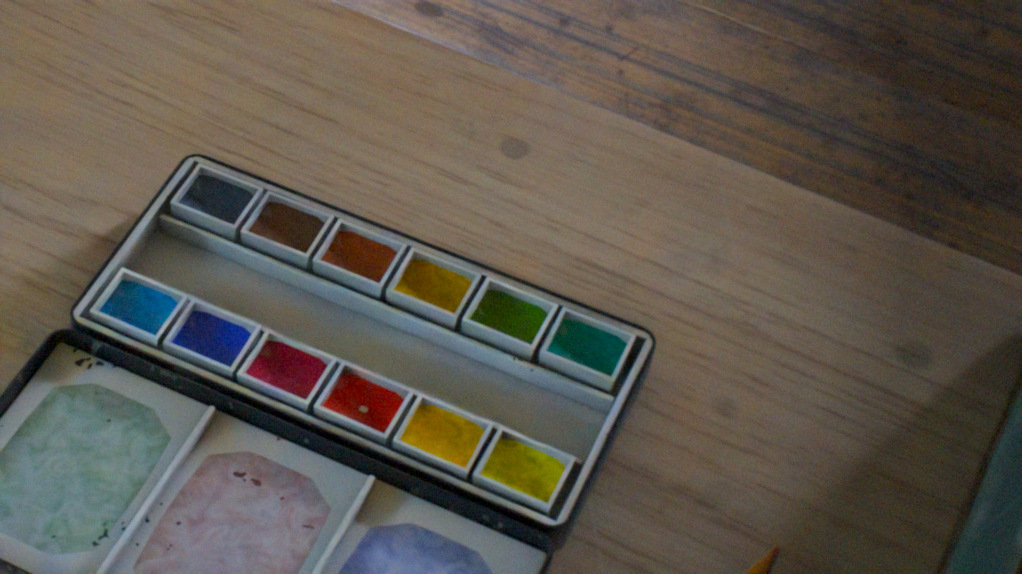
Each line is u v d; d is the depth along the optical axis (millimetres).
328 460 480
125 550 460
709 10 1709
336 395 491
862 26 1696
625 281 530
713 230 542
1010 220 1551
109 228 540
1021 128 1619
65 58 584
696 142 1604
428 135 565
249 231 524
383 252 521
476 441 480
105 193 549
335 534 461
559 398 499
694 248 538
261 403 487
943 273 533
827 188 1572
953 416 501
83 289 526
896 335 518
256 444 482
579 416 495
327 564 458
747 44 1680
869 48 1678
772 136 1609
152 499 467
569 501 469
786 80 1652
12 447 480
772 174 1581
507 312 510
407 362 506
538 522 465
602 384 494
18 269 530
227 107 571
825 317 522
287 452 481
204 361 494
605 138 565
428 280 516
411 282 515
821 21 1700
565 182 553
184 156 558
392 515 469
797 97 1639
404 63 584
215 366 494
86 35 591
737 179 555
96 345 498
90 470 476
